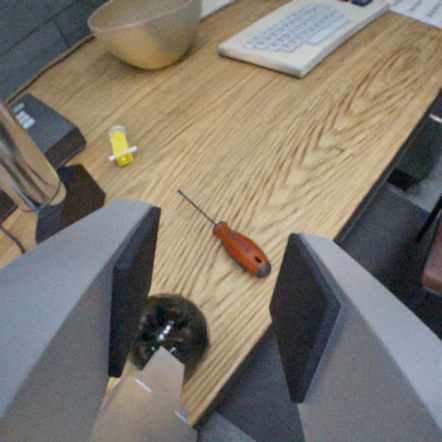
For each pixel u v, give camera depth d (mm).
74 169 365
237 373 366
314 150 426
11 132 255
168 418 151
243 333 365
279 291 78
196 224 411
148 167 449
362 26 507
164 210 423
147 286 74
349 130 431
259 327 365
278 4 570
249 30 503
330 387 50
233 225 405
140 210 66
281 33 483
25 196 313
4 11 489
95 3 622
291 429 1041
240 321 369
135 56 466
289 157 427
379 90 453
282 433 1041
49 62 657
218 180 427
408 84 454
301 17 499
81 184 380
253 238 396
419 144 1010
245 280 382
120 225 55
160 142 461
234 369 357
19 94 575
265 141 439
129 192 439
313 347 54
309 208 400
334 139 429
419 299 715
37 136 444
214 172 432
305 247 70
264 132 445
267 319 366
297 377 58
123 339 52
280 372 1096
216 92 482
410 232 1186
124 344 54
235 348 361
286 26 488
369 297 51
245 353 359
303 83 470
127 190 441
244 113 461
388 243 1183
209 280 387
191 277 391
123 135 445
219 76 495
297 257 69
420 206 1218
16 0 492
